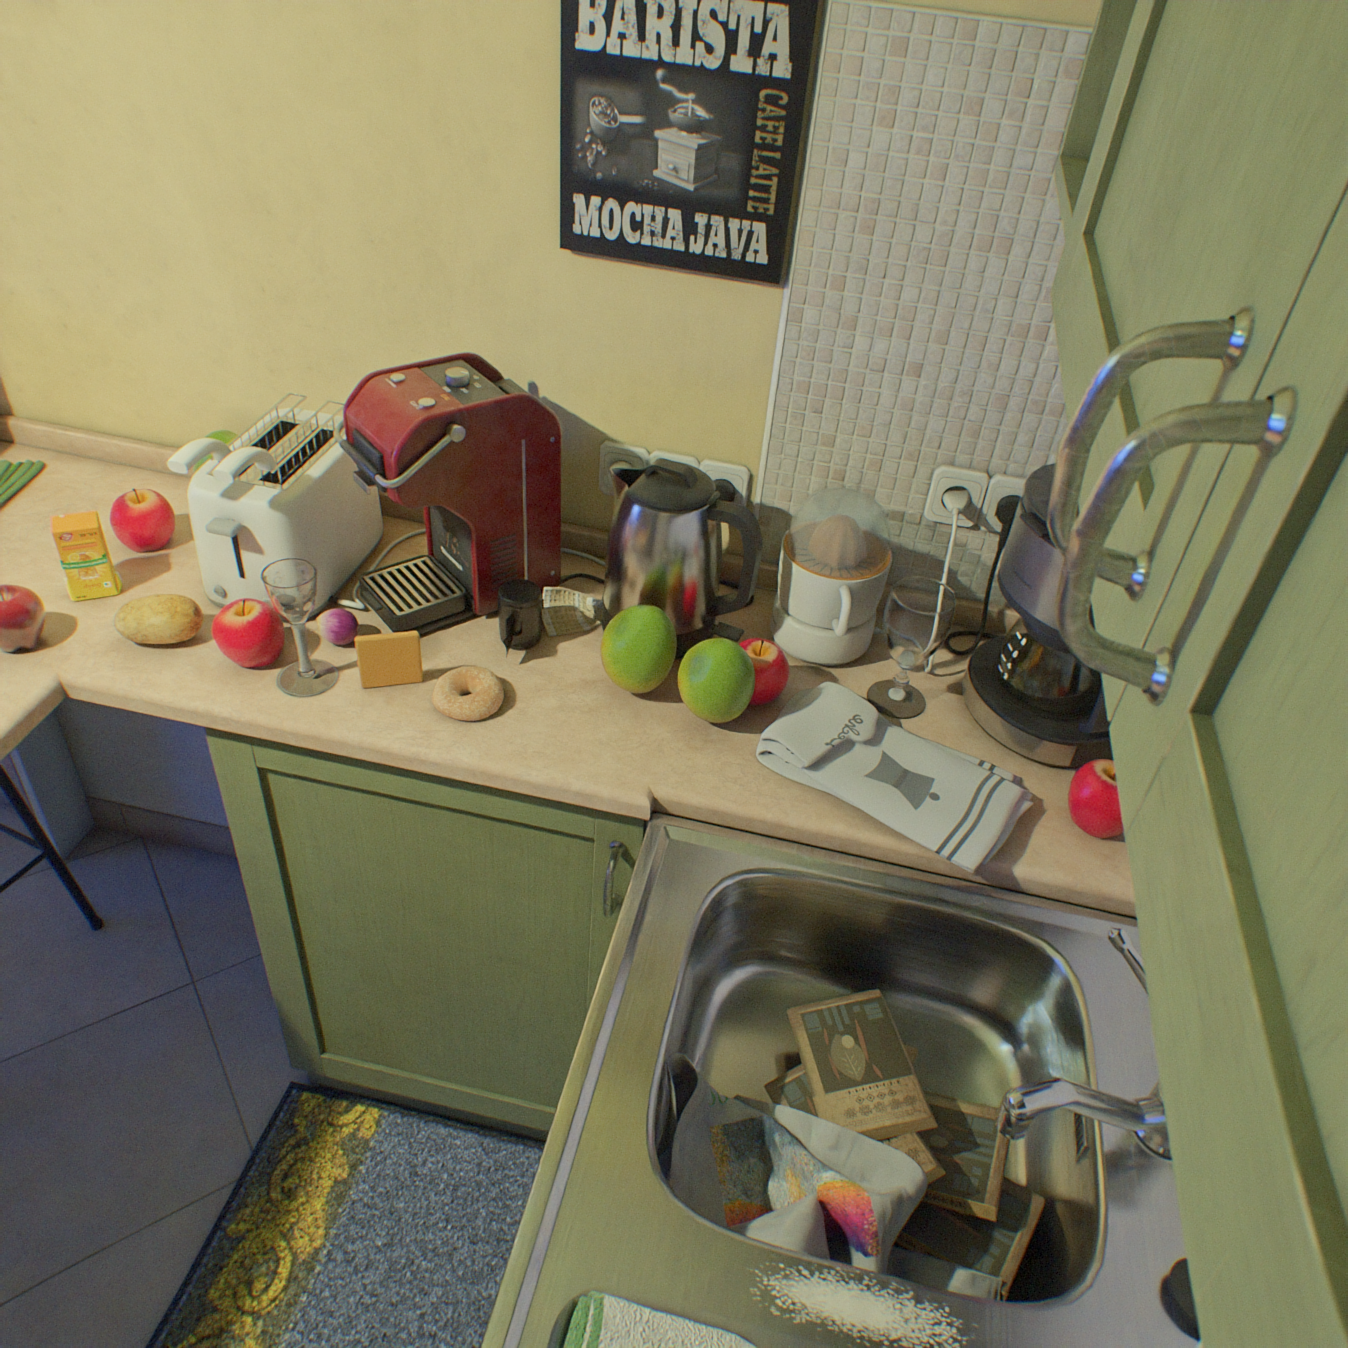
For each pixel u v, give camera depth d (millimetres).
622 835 1304
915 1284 902
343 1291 1656
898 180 1230
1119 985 1144
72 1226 1706
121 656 1356
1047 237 1233
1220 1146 275
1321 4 396
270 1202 1742
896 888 1218
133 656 1357
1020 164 1196
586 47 1206
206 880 2218
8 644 1323
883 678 1444
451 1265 1694
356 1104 1873
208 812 2208
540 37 1227
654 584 1353
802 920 1260
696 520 1324
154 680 1327
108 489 1637
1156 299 534
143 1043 1940
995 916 1200
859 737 1304
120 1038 1944
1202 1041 297
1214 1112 282
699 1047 1222
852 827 1233
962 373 1345
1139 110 667
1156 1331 891
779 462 1467
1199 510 384
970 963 1239
